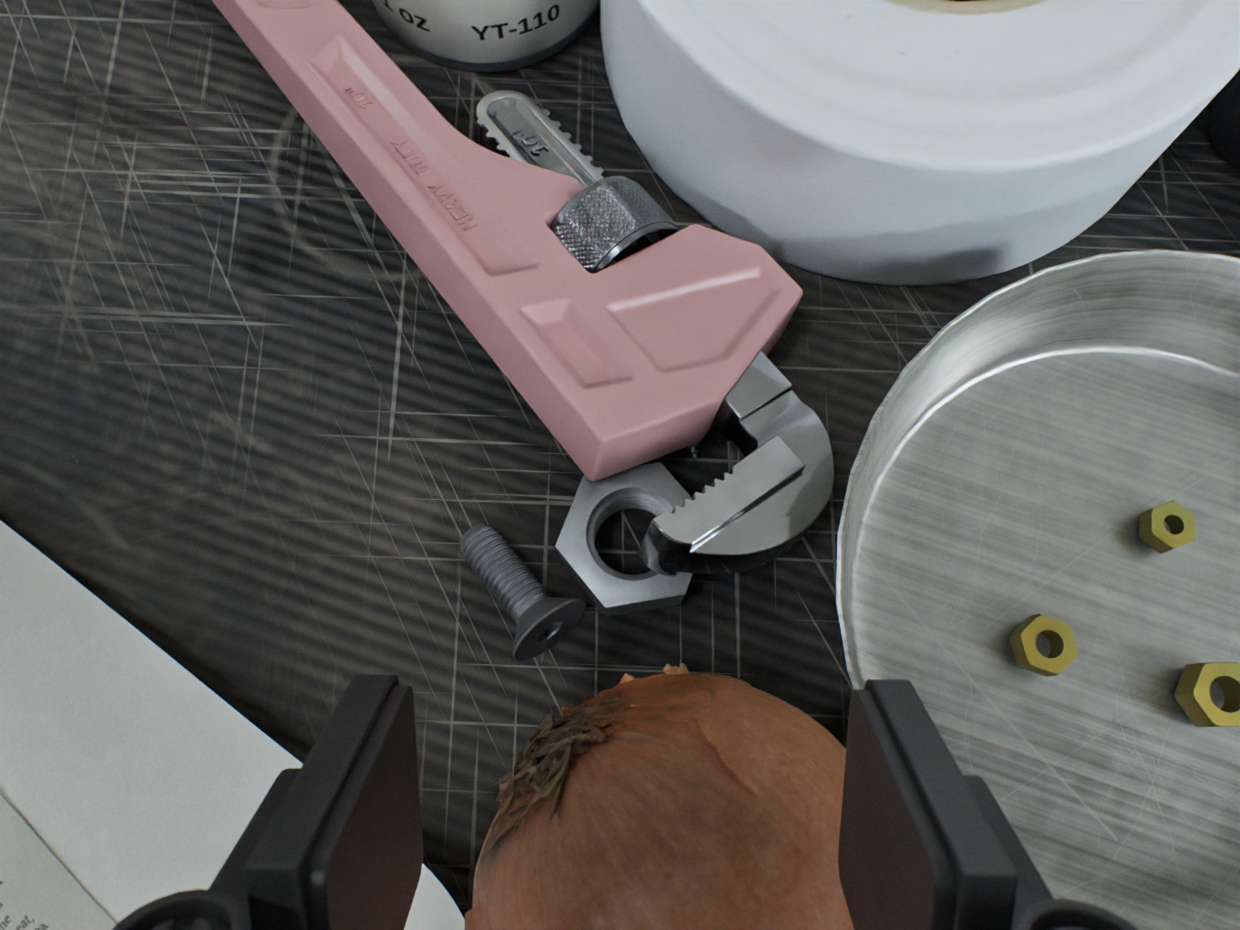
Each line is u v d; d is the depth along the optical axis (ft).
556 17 0.812
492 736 0.700
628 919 0.451
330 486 0.750
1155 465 0.713
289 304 0.791
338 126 0.733
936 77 0.649
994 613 0.682
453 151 0.729
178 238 0.807
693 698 0.541
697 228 0.733
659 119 0.753
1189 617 0.683
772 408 0.687
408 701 0.410
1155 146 0.681
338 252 0.805
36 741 0.692
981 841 0.307
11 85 0.845
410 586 0.729
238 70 0.852
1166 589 0.688
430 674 0.712
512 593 0.688
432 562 0.734
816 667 0.716
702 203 0.795
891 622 0.680
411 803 0.417
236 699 0.706
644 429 0.644
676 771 0.486
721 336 0.695
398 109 0.749
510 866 0.500
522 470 0.755
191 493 0.747
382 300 0.793
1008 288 0.642
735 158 0.709
